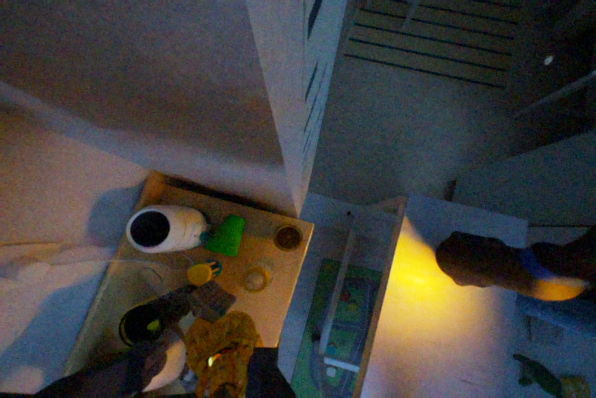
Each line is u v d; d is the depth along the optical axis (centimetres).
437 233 59.1
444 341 54.8
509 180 95.9
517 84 148.4
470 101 147.4
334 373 122.8
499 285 42.7
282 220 50.0
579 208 68.2
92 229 39.5
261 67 6.0
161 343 10.8
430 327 55.4
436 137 144.0
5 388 33.7
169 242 36.7
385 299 56.8
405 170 141.0
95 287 44.1
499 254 42.2
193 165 26.5
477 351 54.3
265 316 46.8
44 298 35.1
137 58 7.1
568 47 151.9
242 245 49.3
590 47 151.4
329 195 139.7
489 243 49.4
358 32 157.7
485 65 150.8
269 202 53.1
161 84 8.4
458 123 145.1
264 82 6.6
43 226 31.8
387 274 59.1
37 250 31.3
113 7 5.2
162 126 13.9
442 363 54.0
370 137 145.2
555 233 70.5
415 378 53.7
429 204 60.4
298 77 10.7
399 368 54.1
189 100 9.1
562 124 143.1
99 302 43.2
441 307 56.1
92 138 26.3
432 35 155.7
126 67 7.8
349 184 140.5
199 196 51.4
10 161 26.3
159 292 48.1
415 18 158.3
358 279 130.5
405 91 149.8
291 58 8.5
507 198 94.1
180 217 38.7
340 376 122.5
